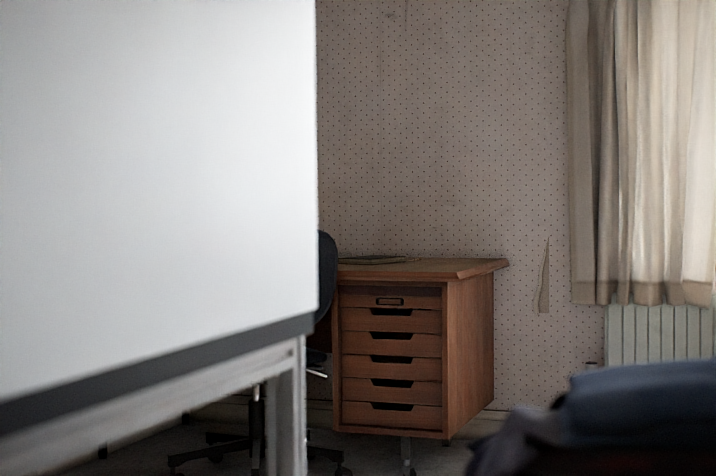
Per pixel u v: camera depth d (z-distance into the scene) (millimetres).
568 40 3892
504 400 4130
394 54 4221
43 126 872
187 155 1114
